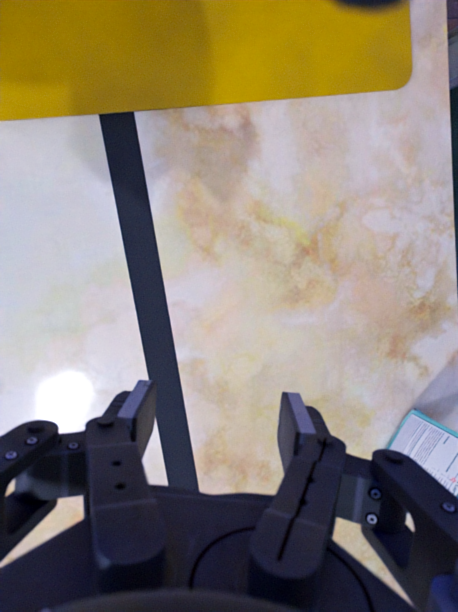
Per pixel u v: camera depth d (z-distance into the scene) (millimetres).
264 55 404
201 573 78
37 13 350
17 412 393
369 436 502
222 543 86
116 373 412
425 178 472
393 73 441
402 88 449
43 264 381
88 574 76
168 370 425
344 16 419
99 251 392
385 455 122
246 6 393
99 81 369
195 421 441
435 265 492
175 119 393
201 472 451
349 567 82
